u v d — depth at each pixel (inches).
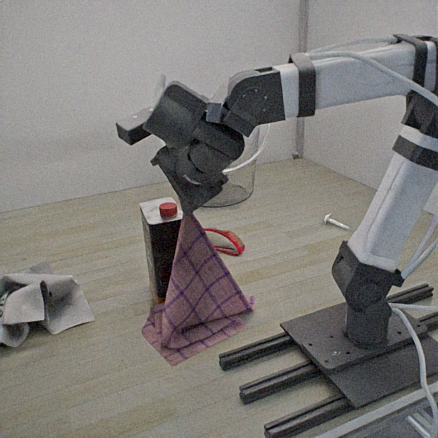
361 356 25.74
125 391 26.05
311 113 20.49
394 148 23.52
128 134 23.11
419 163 21.67
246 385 24.97
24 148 51.18
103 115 53.46
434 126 21.02
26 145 51.16
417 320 28.45
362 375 24.91
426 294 32.81
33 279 31.64
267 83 19.84
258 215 48.10
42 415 24.74
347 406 23.87
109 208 52.03
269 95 20.05
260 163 64.82
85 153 54.17
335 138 58.56
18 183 52.26
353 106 54.12
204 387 26.03
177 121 20.51
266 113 20.37
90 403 25.35
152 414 24.43
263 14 57.10
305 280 35.93
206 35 55.09
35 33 47.61
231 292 30.97
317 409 23.38
